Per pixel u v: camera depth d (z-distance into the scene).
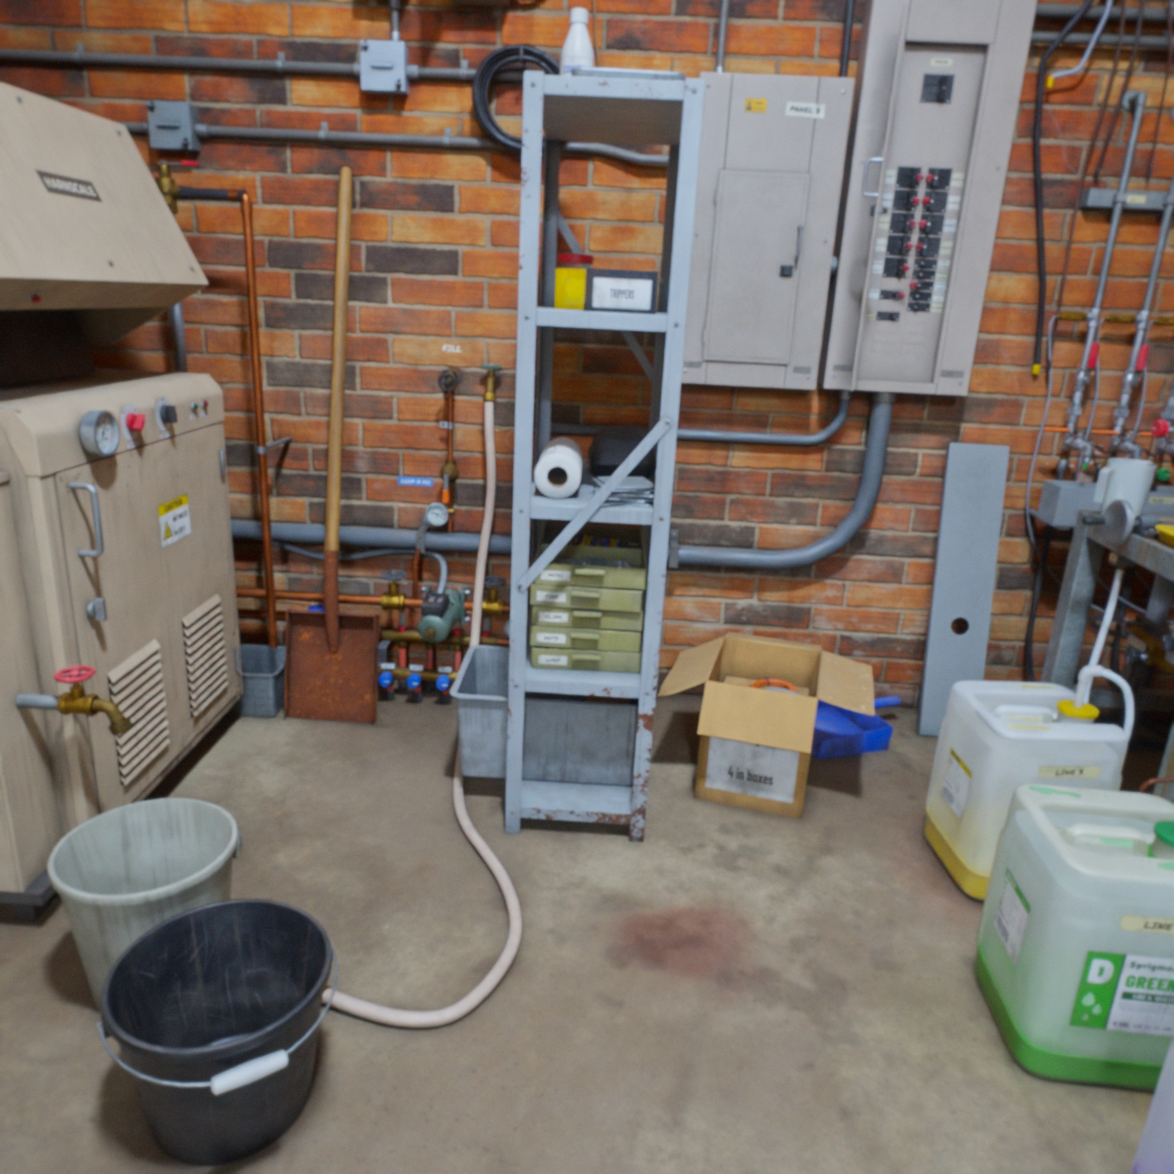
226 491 2.143
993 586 2.405
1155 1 2.061
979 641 2.424
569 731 1.957
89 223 1.597
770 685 2.238
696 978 1.539
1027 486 2.414
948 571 2.406
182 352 2.198
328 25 2.151
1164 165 2.163
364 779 2.109
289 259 2.319
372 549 2.551
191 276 1.903
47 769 1.588
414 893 1.720
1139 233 2.211
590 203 2.246
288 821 1.930
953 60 2.046
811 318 2.208
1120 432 2.302
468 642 2.526
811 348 2.230
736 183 2.115
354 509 2.517
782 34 2.115
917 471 2.414
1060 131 2.151
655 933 1.644
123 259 1.662
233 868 1.767
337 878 1.752
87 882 1.450
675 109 1.559
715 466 2.435
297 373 2.408
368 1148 1.207
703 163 2.112
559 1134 1.240
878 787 2.186
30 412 1.437
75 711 1.485
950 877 1.850
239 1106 1.137
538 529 2.198
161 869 1.543
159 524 1.825
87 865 1.450
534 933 1.628
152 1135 1.200
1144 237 2.214
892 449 2.399
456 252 2.296
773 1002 1.495
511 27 2.135
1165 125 2.137
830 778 2.217
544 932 1.632
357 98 2.197
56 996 1.434
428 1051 1.365
